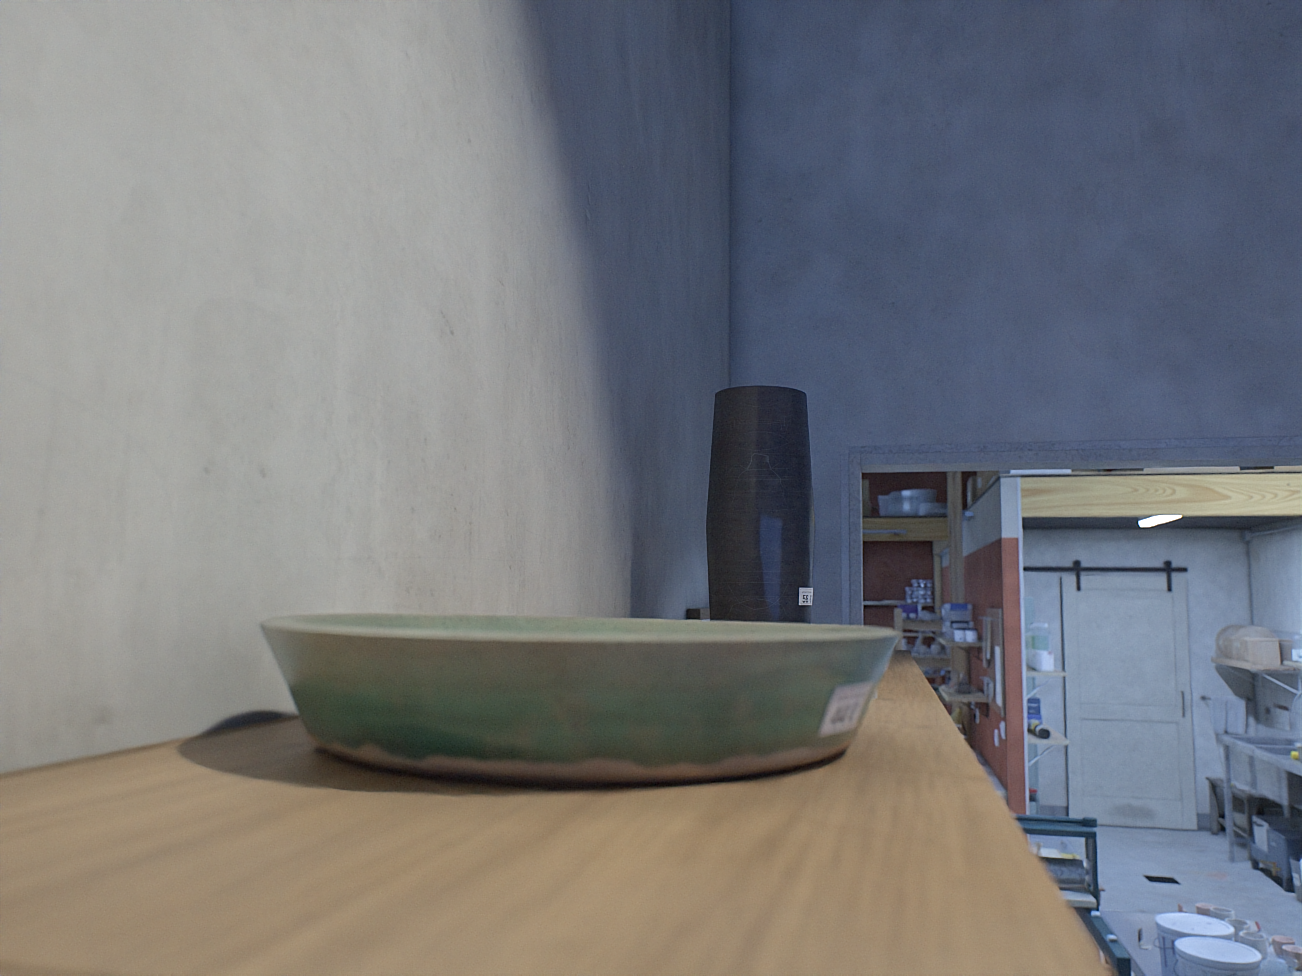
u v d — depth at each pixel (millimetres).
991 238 1710
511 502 700
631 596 1040
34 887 178
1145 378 1632
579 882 186
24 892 175
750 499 884
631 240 1064
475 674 266
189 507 372
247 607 405
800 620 887
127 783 276
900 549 10408
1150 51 1685
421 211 567
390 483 526
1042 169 1704
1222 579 8571
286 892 177
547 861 200
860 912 170
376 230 515
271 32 427
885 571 10417
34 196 305
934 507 8166
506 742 272
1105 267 1664
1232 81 1651
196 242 378
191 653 372
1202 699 8499
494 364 672
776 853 209
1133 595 8669
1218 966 2985
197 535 376
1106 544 8807
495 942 153
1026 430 1664
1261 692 8279
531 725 269
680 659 267
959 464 1691
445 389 595
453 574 603
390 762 289
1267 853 6898
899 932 160
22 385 300
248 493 407
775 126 1818
